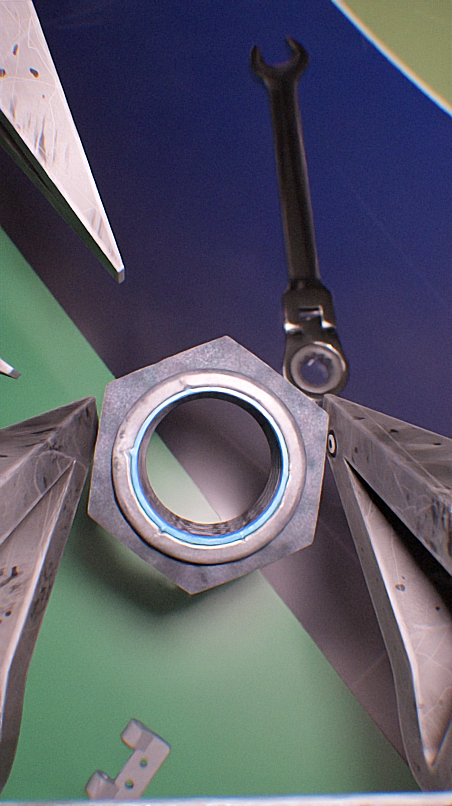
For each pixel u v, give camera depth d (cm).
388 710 27.7
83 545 29.2
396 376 31.5
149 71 35.4
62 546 12.5
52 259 32.3
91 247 14.0
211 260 32.7
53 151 12.4
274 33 36.4
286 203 32.8
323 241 33.2
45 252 32.4
